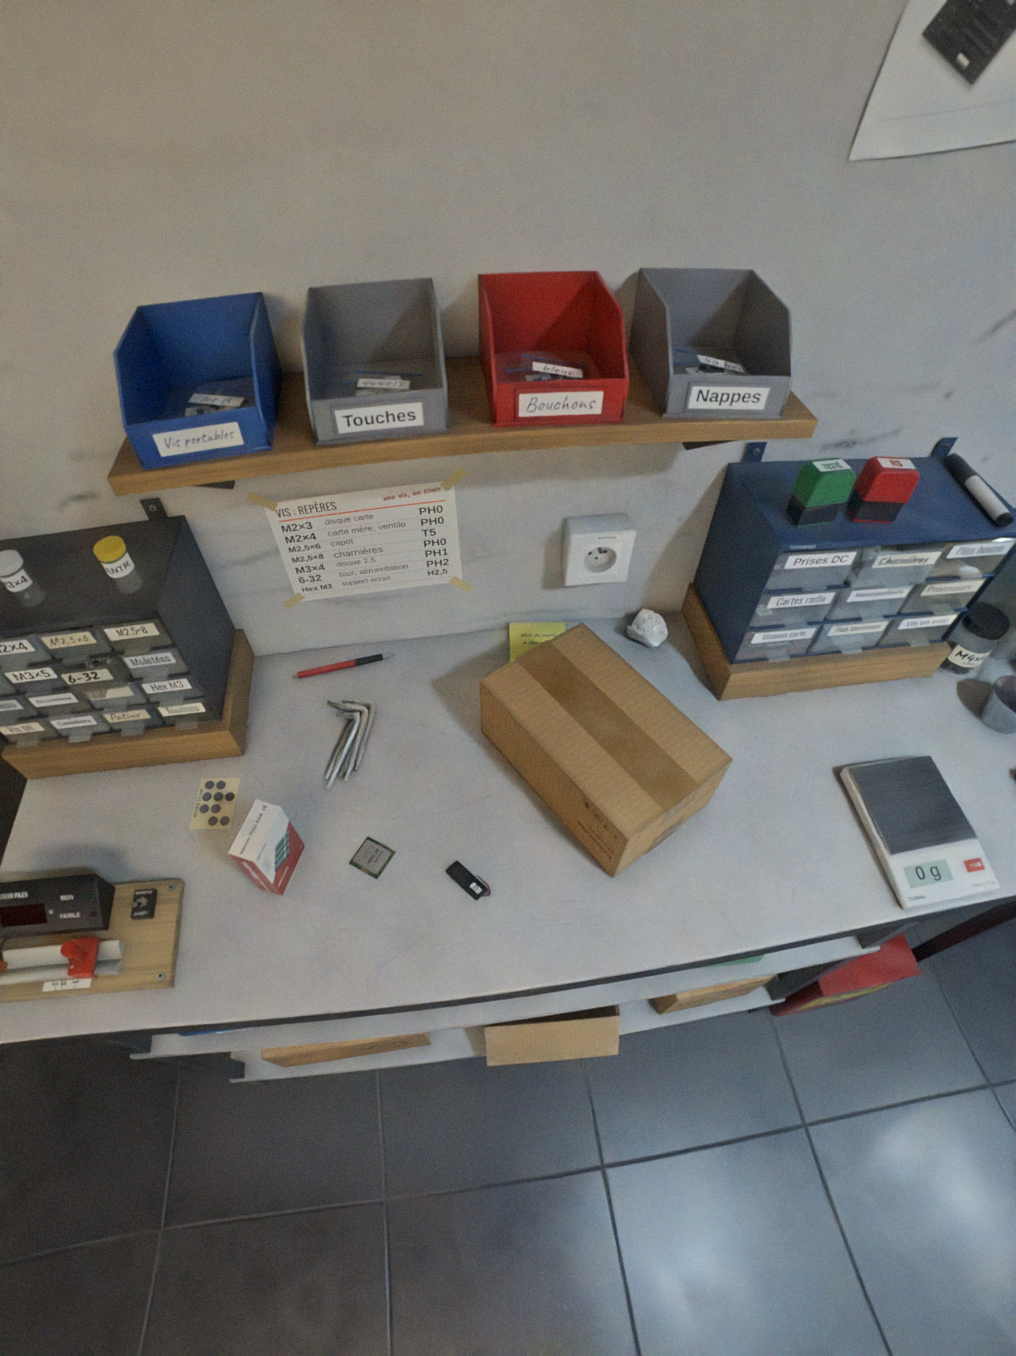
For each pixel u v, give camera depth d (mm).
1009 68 451
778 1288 1081
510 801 722
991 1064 1296
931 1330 1056
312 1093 1281
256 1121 1245
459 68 404
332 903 650
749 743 767
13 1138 1216
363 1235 1129
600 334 516
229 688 748
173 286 482
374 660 836
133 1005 582
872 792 697
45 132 404
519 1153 1217
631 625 882
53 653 603
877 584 678
